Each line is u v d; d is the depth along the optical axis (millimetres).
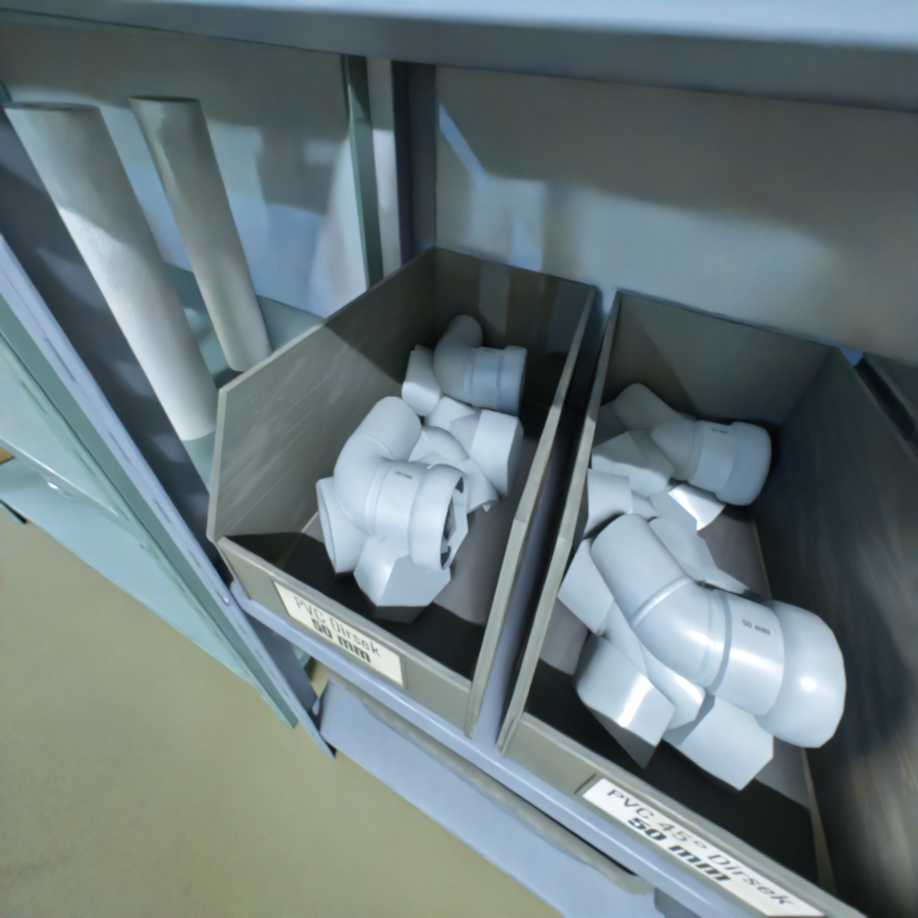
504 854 461
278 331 581
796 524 311
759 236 340
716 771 212
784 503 335
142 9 83
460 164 417
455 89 381
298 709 470
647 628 224
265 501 276
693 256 369
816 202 313
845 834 203
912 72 51
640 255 388
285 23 79
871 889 184
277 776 589
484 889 523
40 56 601
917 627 196
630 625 240
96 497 347
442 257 434
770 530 344
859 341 349
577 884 448
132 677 666
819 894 153
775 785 230
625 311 383
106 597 757
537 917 509
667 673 224
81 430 249
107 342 205
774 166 313
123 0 72
